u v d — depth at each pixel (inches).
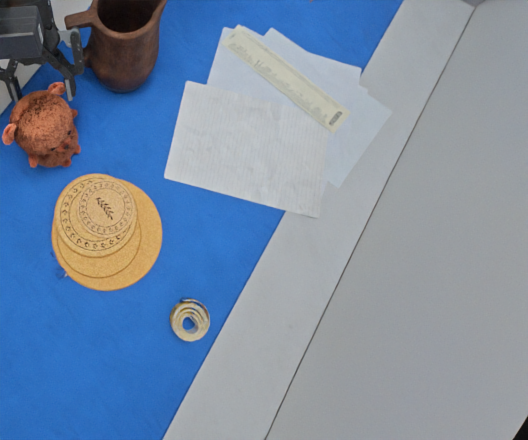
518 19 21.86
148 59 20.89
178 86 25.00
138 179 23.22
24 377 20.10
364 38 26.37
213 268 21.89
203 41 25.99
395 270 18.44
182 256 22.03
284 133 24.19
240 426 19.78
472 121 20.11
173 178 23.26
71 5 26.55
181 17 26.47
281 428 19.07
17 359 20.33
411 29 26.68
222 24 26.40
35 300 21.16
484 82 21.22
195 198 22.98
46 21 15.43
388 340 16.38
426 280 16.49
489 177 16.88
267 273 21.92
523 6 22.11
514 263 13.58
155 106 24.57
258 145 23.96
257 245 22.31
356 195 23.33
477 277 14.52
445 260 16.25
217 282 21.68
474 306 13.95
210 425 19.75
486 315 13.37
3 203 22.60
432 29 26.71
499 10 24.24
